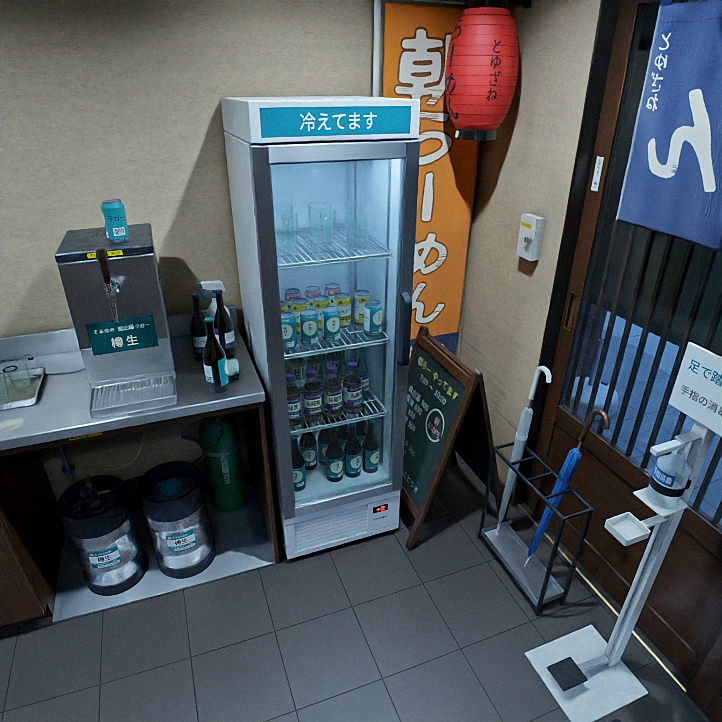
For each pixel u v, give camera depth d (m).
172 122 1.777
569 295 1.946
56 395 1.693
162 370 1.737
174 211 1.910
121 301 1.590
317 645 1.825
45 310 1.899
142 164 1.803
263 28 1.746
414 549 2.215
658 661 1.757
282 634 1.862
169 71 1.705
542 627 1.885
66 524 1.823
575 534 2.135
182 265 2.009
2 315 1.852
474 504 2.455
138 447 2.288
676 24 1.220
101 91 1.661
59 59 1.582
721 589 1.531
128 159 1.780
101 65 1.629
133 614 1.922
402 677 1.723
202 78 1.750
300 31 1.790
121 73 1.659
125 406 1.588
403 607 1.964
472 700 1.654
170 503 1.879
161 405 1.630
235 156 1.657
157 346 1.694
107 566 1.920
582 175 1.749
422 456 2.175
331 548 2.219
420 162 2.099
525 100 1.904
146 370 1.717
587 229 1.805
